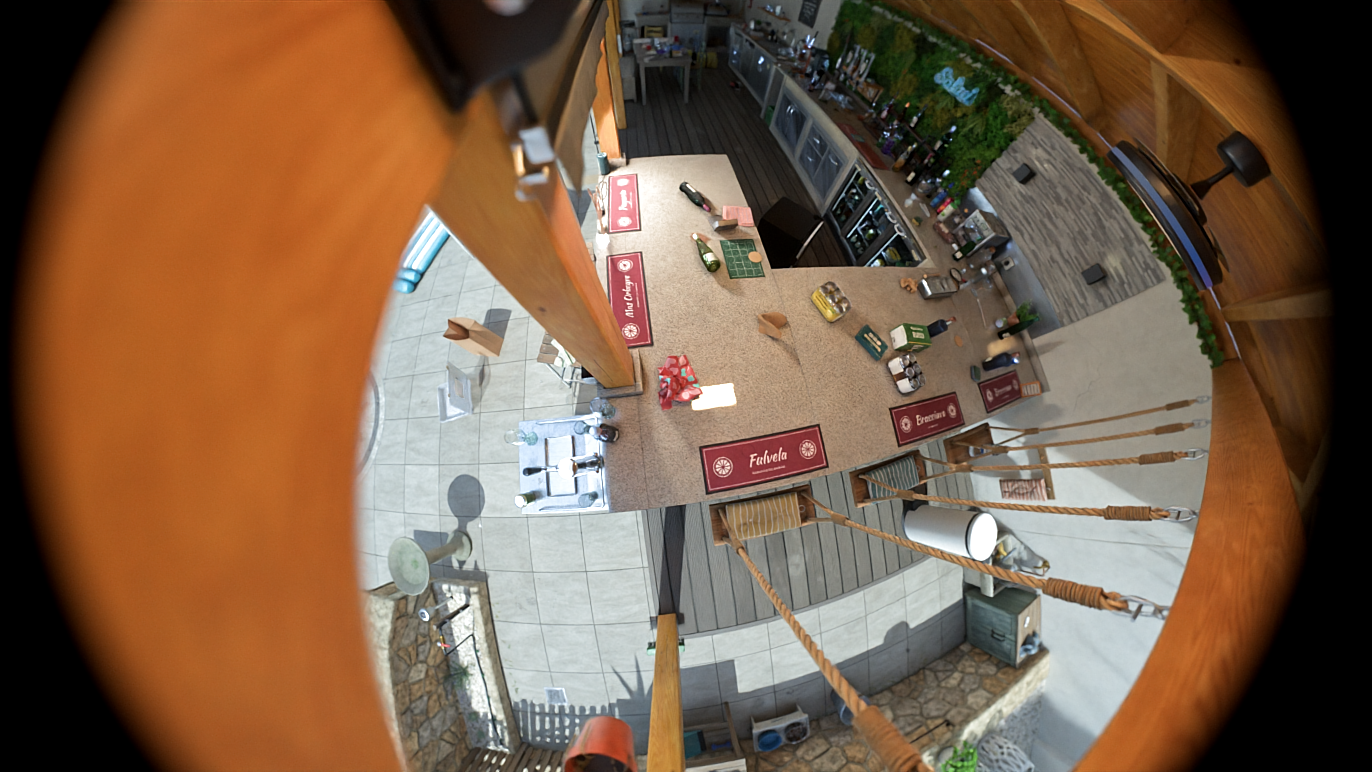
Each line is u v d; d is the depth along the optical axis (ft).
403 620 3.566
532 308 1.635
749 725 4.171
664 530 6.059
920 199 6.236
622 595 5.472
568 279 1.426
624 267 4.857
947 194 5.576
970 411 4.108
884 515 6.154
